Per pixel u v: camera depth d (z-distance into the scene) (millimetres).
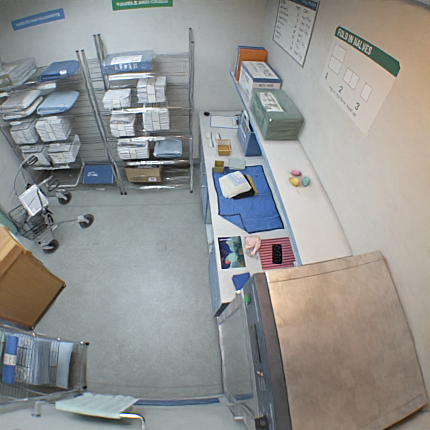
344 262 744
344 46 925
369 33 741
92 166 2886
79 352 1670
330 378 484
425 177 573
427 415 327
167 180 3113
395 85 668
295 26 1364
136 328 1883
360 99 882
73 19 1741
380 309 609
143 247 2459
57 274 2172
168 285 2187
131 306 2023
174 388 1531
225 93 2515
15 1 1472
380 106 765
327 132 1180
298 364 527
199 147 3115
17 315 1510
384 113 749
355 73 887
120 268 2282
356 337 559
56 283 1935
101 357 1667
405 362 464
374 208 834
